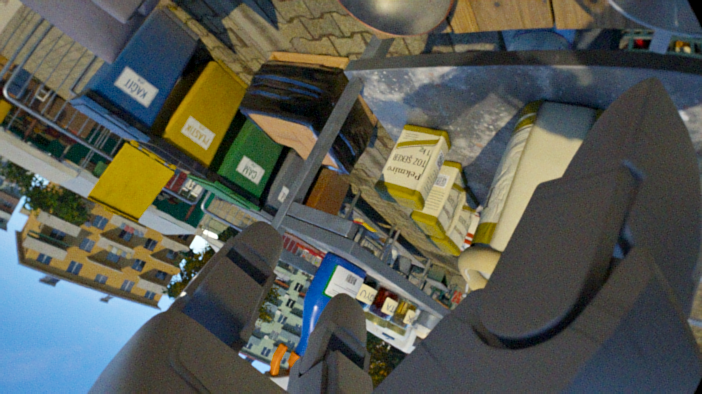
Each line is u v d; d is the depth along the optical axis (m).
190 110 2.612
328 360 0.134
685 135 0.052
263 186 3.194
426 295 0.653
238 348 0.108
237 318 0.107
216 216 4.198
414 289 0.611
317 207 3.785
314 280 0.539
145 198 3.116
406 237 5.459
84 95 2.029
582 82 0.392
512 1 0.366
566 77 0.399
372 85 0.624
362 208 5.080
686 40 0.675
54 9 1.339
